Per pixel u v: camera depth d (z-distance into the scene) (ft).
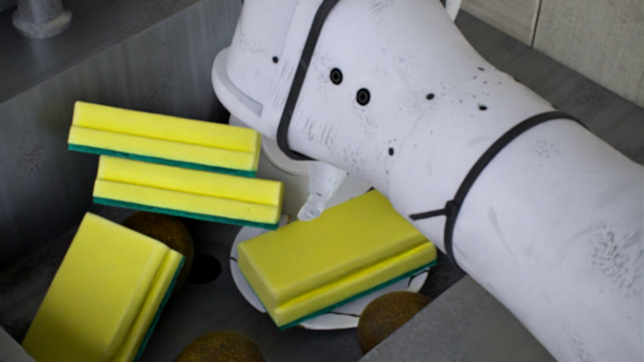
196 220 3.423
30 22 3.173
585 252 1.360
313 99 1.699
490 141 1.493
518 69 3.103
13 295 3.195
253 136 2.973
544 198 1.424
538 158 1.457
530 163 1.456
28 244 3.274
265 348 3.070
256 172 3.380
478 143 1.499
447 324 2.440
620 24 2.928
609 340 1.313
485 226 1.470
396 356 2.374
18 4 3.159
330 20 1.651
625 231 1.354
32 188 3.183
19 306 3.166
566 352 1.411
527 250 1.420
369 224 3.098
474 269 1.521
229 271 3.271
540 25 3.136
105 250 2.879
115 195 2.982
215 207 2.981
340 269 2.988
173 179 2.994
